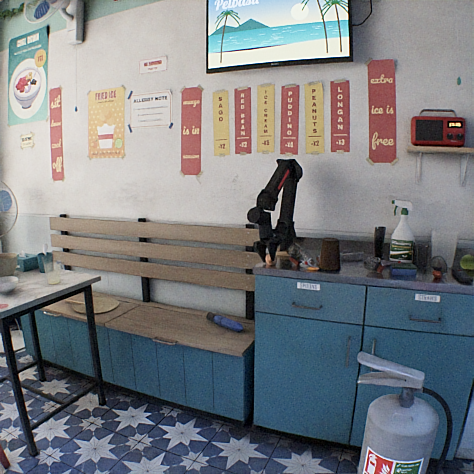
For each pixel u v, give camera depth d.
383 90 1.652
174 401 1.936
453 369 1.330
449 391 1.347
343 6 1.573
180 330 1.938
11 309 1.397
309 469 1.518
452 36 1.486
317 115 1.792
